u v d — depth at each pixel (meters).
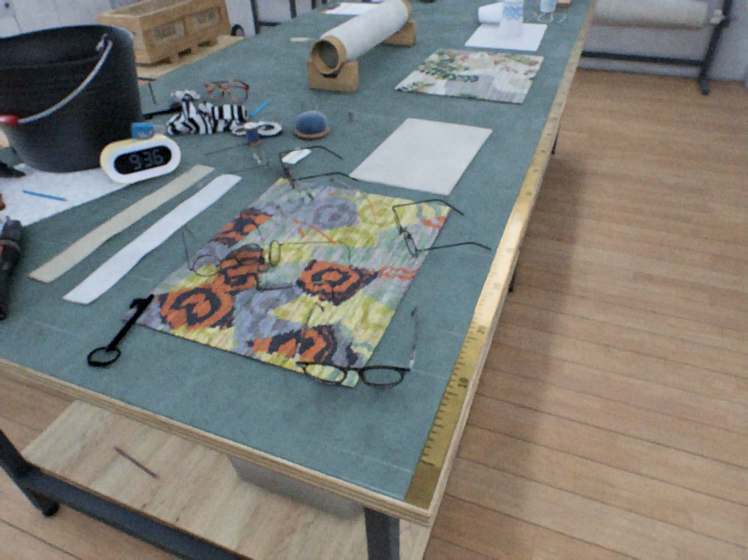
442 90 1.459
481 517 1.419
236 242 0.881
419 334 0.702
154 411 0.610
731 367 1.820
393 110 1.353
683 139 3.322
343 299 0.758
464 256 0.840
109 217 0.959
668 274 2.238
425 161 1.108
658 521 1.399
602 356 1.874
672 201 2.718
